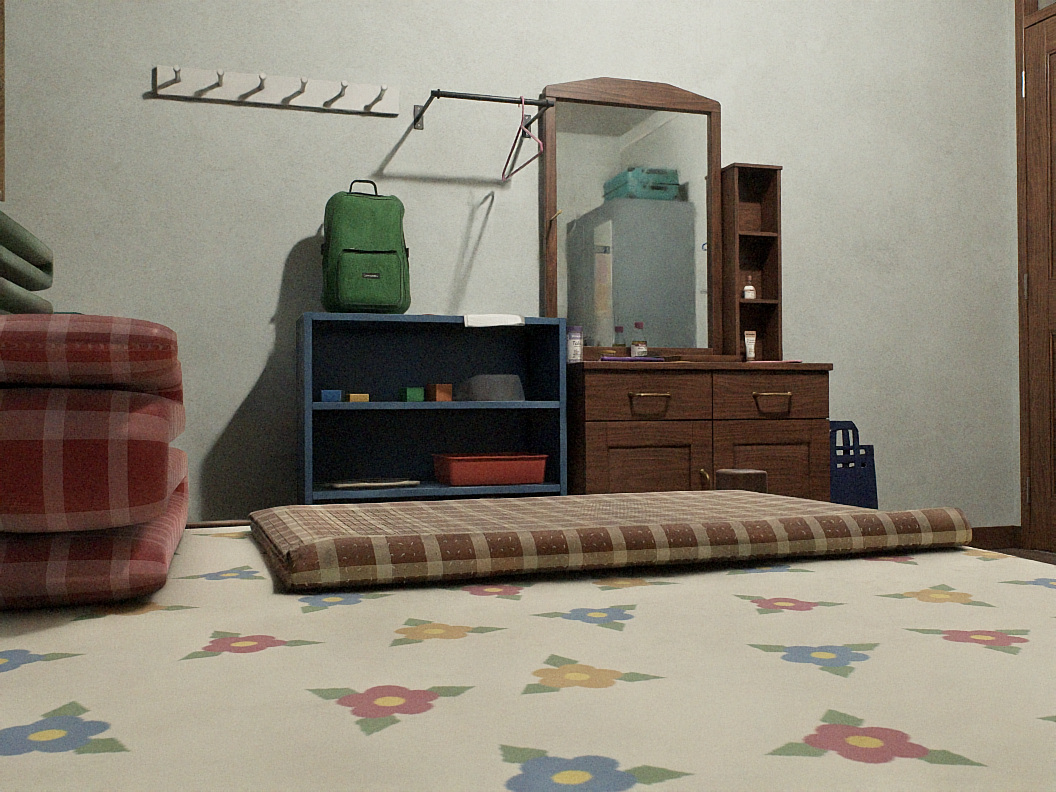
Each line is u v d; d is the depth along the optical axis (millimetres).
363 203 3023
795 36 3719
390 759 338
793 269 3704
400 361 3234
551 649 491
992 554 782
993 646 482
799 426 3221
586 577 707
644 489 3055
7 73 2915
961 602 605
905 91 3864
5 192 2910
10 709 396
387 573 646
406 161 3269
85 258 2973
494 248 3356
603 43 3485
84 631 526
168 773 331
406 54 3273
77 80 2972
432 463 3261
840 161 3771
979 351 3955
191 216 3065
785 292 3692
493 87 3362
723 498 1062
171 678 435
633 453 3050
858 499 3505
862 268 3795
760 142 3668
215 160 3088
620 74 3503
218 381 3083
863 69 3807
